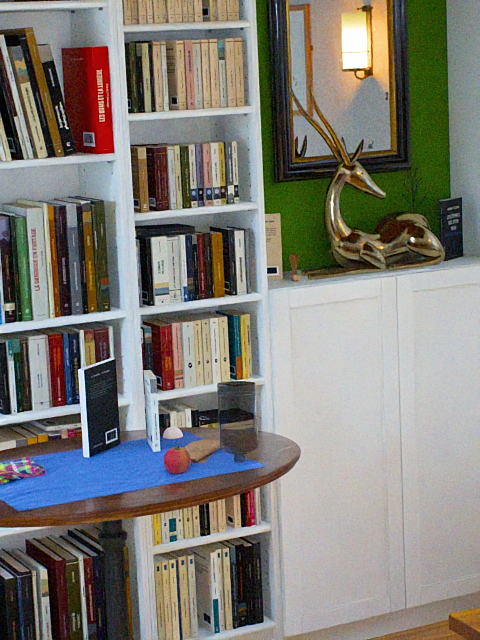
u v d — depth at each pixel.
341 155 4.480
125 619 3.779
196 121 4.451
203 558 4.411
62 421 4.174
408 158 4.758
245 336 4.327
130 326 4.141
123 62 4.035
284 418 4.371
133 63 4.078
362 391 4.487
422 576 4.670
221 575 4.400
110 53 4.025
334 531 4.505
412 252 4.605
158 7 4.084
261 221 4.280
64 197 4.227
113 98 4.042
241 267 4.301
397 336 4.516
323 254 4.712
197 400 4.567
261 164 4.258
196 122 4.451
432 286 4.544
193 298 4.241
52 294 4.055
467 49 4.729
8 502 3.476
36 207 4.024
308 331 4.379
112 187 4.116
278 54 4.484
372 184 4.533
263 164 4.579
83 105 4.102
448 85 4.836
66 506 3.428
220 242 4.256
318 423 4.433
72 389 4.126
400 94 4.724
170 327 4.229
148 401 3.881
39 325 4.026
